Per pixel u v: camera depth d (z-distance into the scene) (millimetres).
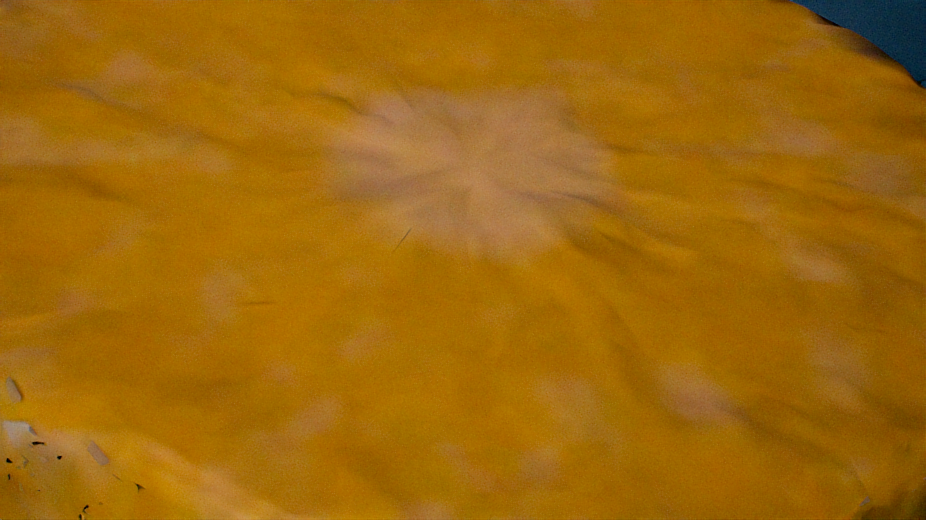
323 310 148
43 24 172
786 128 173
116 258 149
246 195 157
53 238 151
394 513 133
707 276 157
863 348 152
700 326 152
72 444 136
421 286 151
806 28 186
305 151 163
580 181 164
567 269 154
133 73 168
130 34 172
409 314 149
